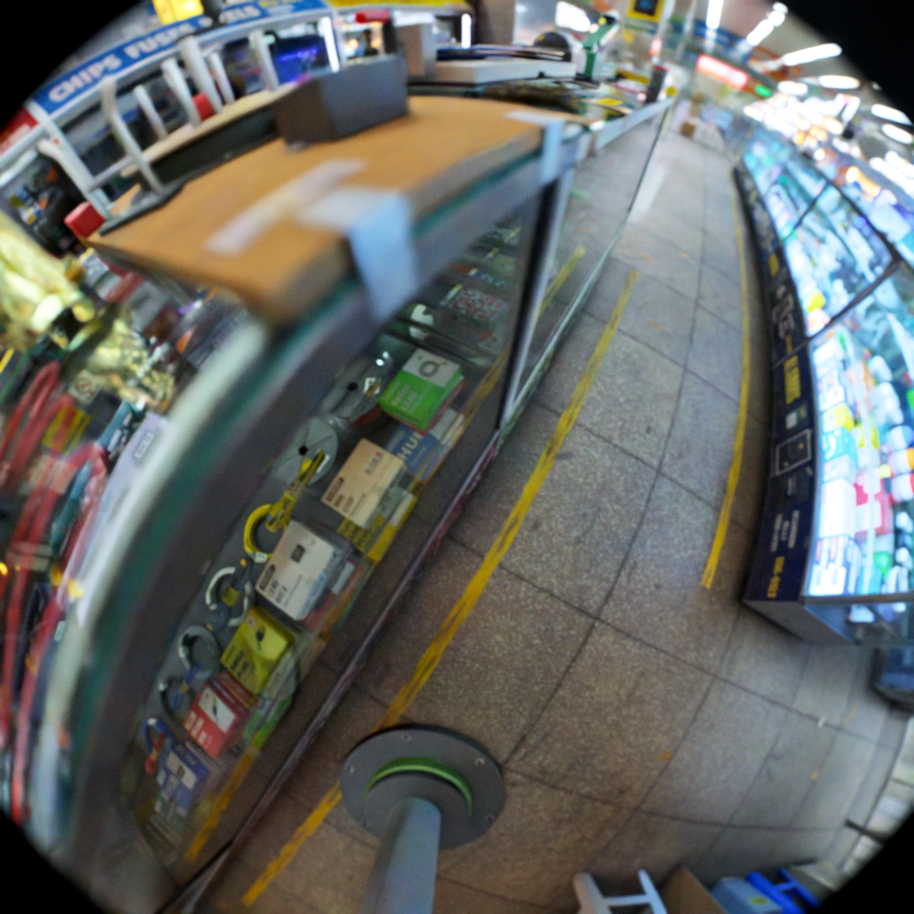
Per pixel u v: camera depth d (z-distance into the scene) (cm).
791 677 76.0
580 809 68.3
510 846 63.9
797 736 65.4
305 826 65.1
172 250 9.9
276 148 14.1
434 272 15.1
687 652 85.3
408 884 31.2
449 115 14.7
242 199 10.9
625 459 108.4
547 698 83.6
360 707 83.1
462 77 21.6
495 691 84.9
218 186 12.4
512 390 62.2
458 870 60.1
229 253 9.0
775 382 112.7
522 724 80.9
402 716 82.3
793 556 69.8
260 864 55.0
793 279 108.8
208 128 11.5
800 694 72.4
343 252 9.6
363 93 11.4
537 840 64.4
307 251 8.6
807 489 74.2
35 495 7.7
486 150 11.8
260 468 11.5
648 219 167.3
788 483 85.3
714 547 96.7
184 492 8.5
